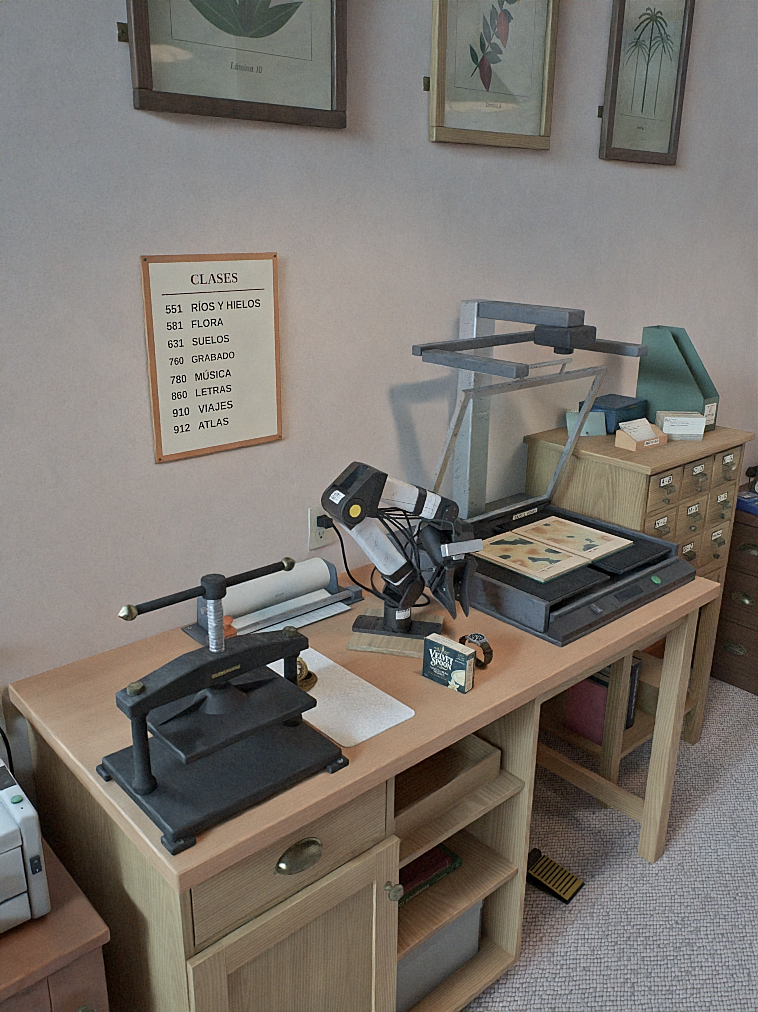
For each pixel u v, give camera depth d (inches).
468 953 81.30
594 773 104.84
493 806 73.24
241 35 67.47
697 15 107.27
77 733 61.76
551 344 79.92
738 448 107.02
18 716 69.75
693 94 110.95
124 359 68.14
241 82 68.46
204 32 65.43
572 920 90.96
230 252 72.04
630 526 96.41
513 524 94.99
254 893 55.62
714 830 104.52
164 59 63.91
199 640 74.85
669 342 107.27
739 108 119.12
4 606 66.65
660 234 113.93
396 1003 74.84
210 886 52.84
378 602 83.07
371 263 82.43
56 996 52.96
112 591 72.63
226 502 78.14
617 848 101.38
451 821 70.66
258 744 58.43
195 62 65.55
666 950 87.35
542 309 80.89
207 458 75.61
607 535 90.80
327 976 62.25
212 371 73.33
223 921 54.37
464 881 77.04
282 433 80.42
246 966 56.17
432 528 75.26
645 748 120.50
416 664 71.69
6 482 64.35
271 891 56.66
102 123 62.47
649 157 106.29
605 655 75.67
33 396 64.08
